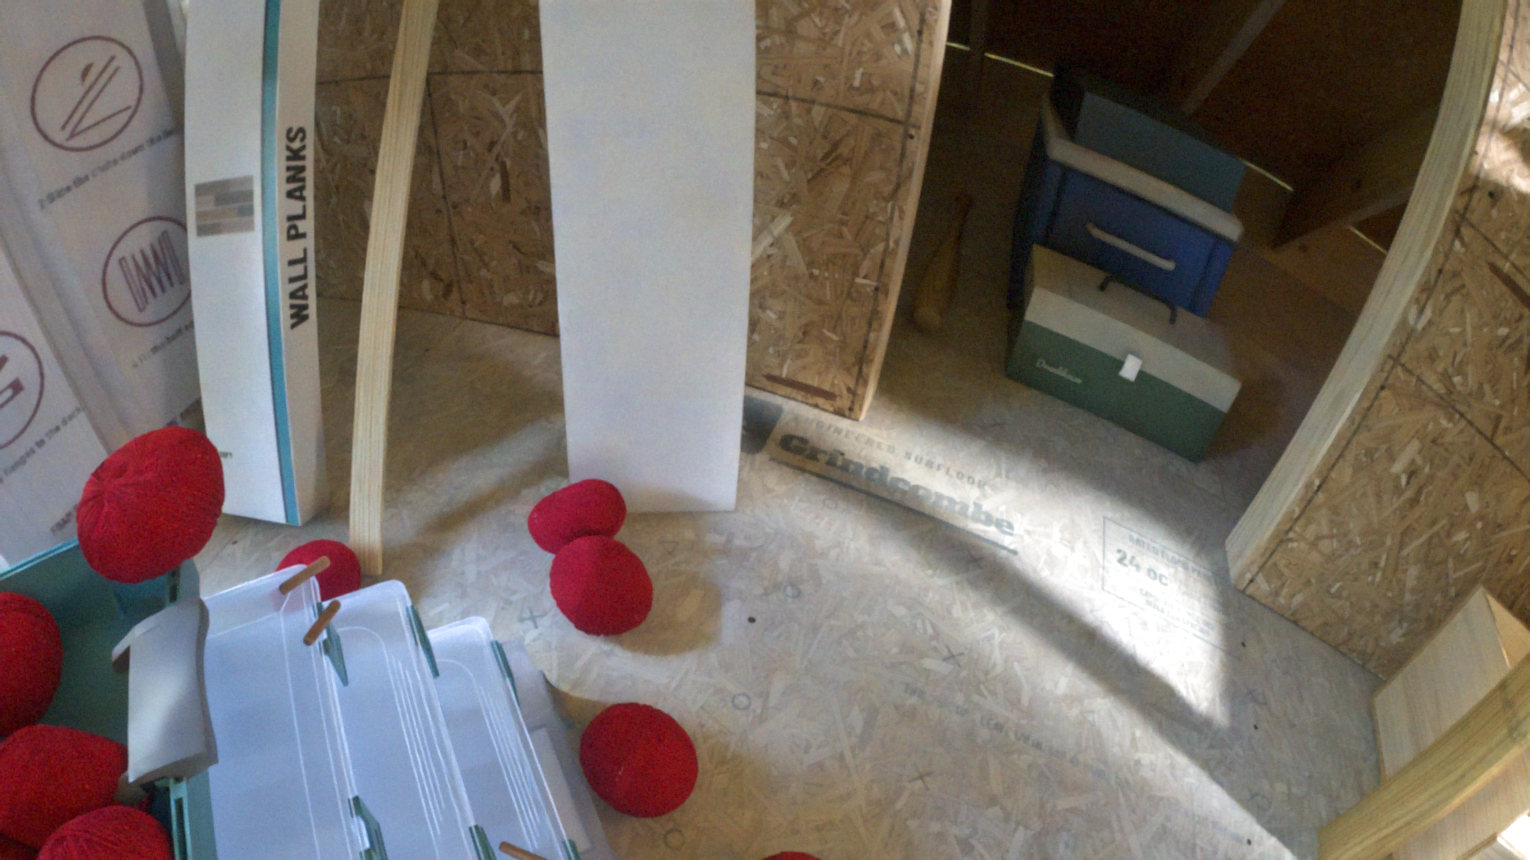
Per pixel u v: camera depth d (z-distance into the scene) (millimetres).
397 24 695
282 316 674
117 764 337
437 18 674
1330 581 633
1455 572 475
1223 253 772
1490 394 317
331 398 999
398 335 1084
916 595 756
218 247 642
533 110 750
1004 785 632
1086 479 859
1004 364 1008
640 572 713
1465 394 347
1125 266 909
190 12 480
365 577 802
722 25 463
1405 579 543
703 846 621
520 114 761
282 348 694
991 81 1696
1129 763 632
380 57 746
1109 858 582
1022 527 809
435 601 778
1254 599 734
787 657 720
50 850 276
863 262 734
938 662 709
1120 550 786
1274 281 1432
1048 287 845
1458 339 319
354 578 741
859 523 815
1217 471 880
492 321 1074
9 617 392
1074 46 1330
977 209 1403
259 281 655
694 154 553
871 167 636
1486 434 347
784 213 732
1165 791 611
